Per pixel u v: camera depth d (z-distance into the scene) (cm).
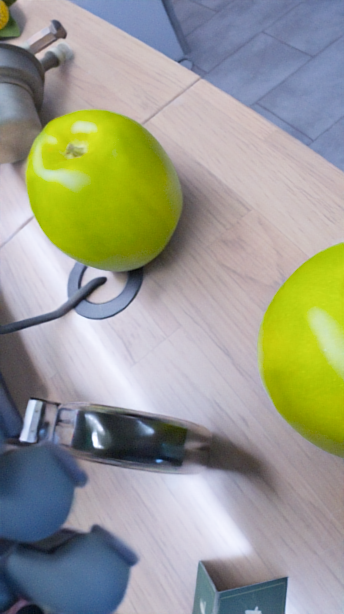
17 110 32.8
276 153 28.2
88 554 6.9
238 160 29.1
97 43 41.1
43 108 40.0
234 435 22.7
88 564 6.7
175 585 20.8
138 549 22.2
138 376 25.9
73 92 39.1
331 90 140.9
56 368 28.3
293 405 14.9
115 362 26.9
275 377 15.4
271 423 22.2
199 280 26.8
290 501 20.4
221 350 24.7
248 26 168.3
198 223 28.4
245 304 25.1
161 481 23.1
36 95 36.8
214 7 181.4
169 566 21.3
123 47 39.1
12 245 34.2
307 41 153.5
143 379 25.8
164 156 24.1
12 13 51.8
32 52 34.5
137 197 22.0
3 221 35.7
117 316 28.0
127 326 27.5
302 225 25.6
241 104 31.0
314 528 19.6
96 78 38.7
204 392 24.1
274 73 153.1
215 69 164.9
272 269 25.3
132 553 7.3
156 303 27.3
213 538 21.1
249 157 28.9
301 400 14.4
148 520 22.6
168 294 27.2
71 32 43.9
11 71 33.0
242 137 29.7
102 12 136.7
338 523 19.3
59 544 7.3
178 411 24.3
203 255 27.4
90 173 20.8
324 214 25.4
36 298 31.1
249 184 28.1
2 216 36.0
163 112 33.5
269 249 25.9
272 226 26.3
